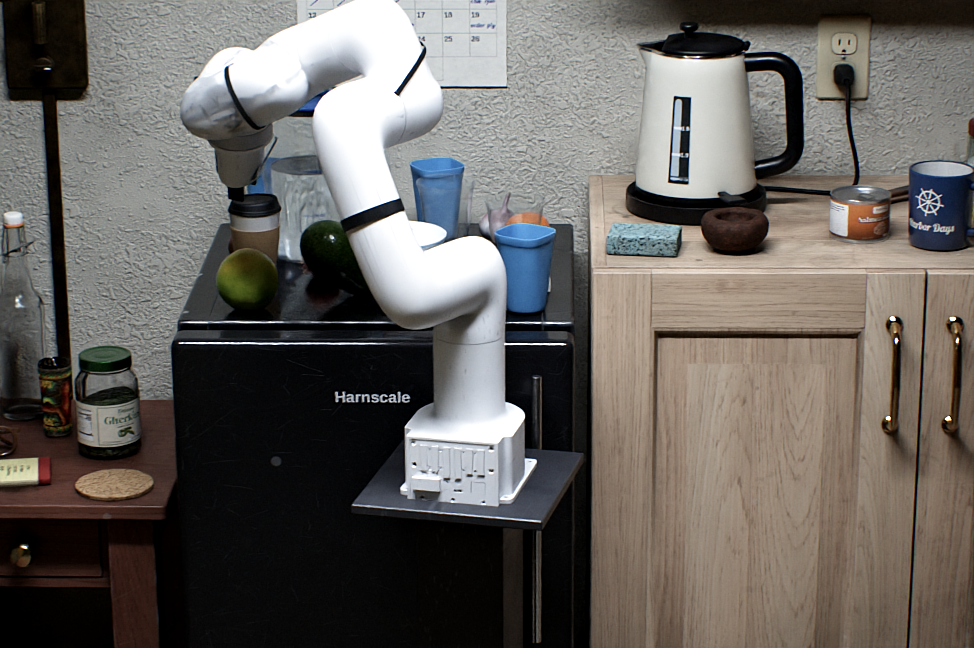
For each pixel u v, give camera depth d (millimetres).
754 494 3325
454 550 3055
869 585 3356
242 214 3364
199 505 3274
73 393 3811
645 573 3362
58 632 3929
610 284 3245
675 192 3429
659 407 3301
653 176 3444
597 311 3257
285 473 3256
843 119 3645
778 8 3600
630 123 3658
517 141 3671
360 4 2967
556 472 3091
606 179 3643
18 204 3726
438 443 2989
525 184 3690
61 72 3642
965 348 3254
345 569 3293
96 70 3662
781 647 3388
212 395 3228
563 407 3216
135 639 3476
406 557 3285
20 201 3725
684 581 3365
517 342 3198
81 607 3915
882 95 3632
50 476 3470
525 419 3223
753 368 3273
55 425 3624
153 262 3745
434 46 3630
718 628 3383
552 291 3366
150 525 3425
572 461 3124
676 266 3257
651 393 3288
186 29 3640
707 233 3293
